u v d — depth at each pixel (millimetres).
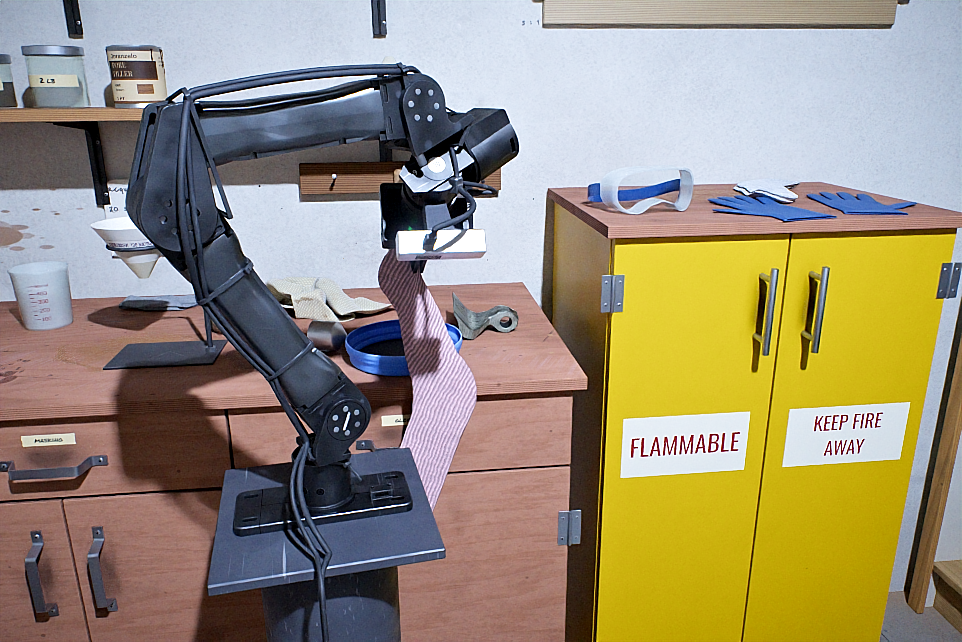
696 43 1476
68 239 1448
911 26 1517
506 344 1190
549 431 1088
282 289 1378
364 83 692
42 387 1032
